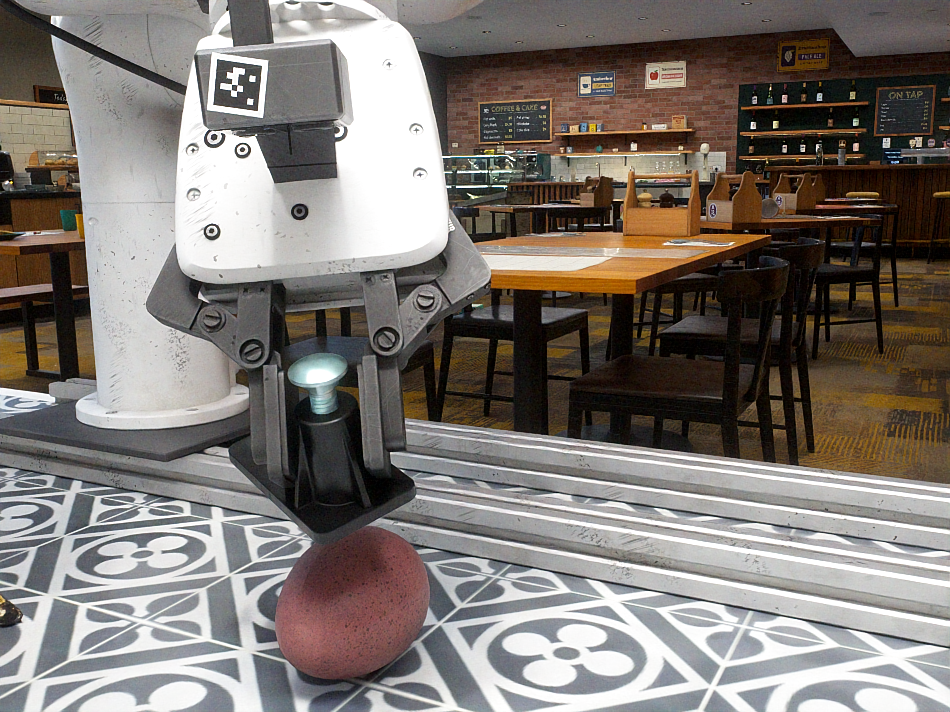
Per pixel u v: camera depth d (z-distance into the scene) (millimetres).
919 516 530
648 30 13345
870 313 6685
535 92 15392
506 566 510
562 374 4700
